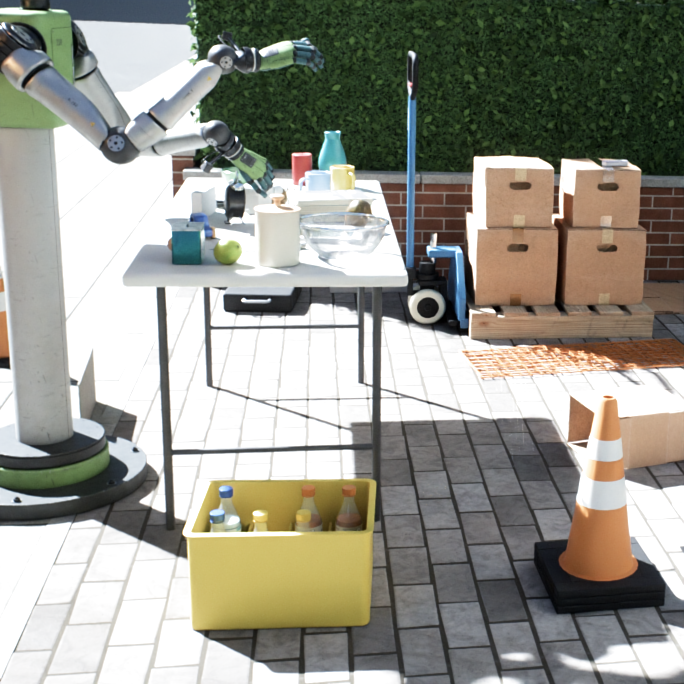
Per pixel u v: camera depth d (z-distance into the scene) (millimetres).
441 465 3689
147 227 6954
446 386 4428
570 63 6028
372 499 2845
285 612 2698
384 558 3070
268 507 2934
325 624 2719
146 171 8943
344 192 3671
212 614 2675
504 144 6068
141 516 3239
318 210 3544
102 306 5256
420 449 3804
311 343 4874
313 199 3525
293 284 2918
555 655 2656
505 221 5057
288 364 4589
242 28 5649
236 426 3923
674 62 6137
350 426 3973
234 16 5644
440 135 5990
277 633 2690
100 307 5238
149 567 2961
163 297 2999
